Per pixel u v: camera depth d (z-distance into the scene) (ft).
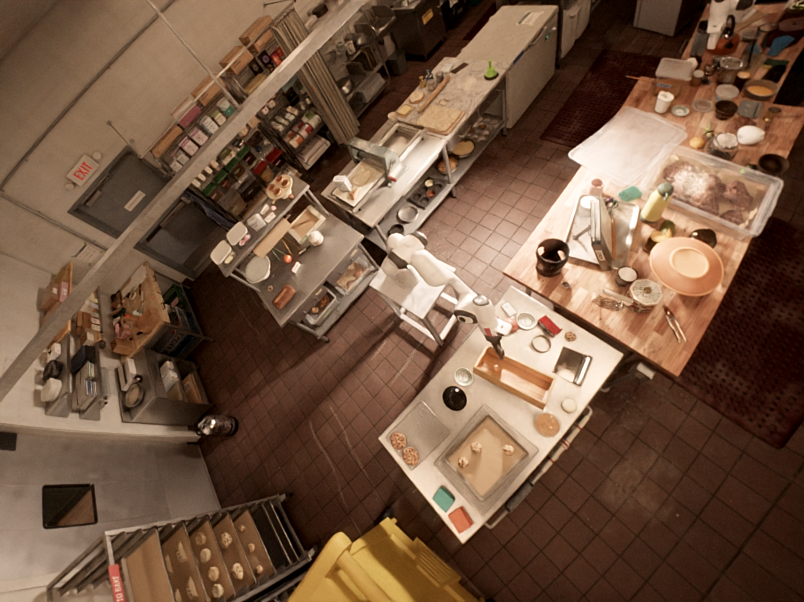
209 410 10.954
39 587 4.191
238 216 14.190
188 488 8.598
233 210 13.014
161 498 7.710
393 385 8.200
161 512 7.362
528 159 9.360
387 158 7.615
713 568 3.514
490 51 8.931
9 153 9.152
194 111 10.387
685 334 3.642
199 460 9.844
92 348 9.027
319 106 12.466
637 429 5.059
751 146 4.008
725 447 4.065
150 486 7.785
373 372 8.669
